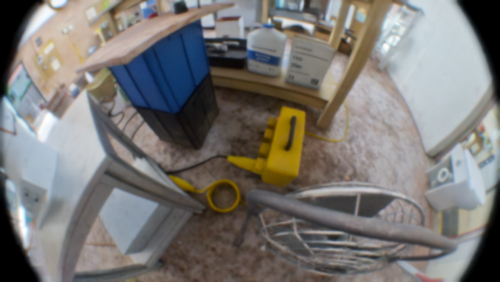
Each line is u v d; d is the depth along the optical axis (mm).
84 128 150
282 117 575
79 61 1666
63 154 120
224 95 965
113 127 367
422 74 727
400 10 640
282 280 436
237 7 1369
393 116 952
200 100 625
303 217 118
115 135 387
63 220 66
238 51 924
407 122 934
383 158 732
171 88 409
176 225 440
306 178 682
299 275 444
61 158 115
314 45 514
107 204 345
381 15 216
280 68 743
